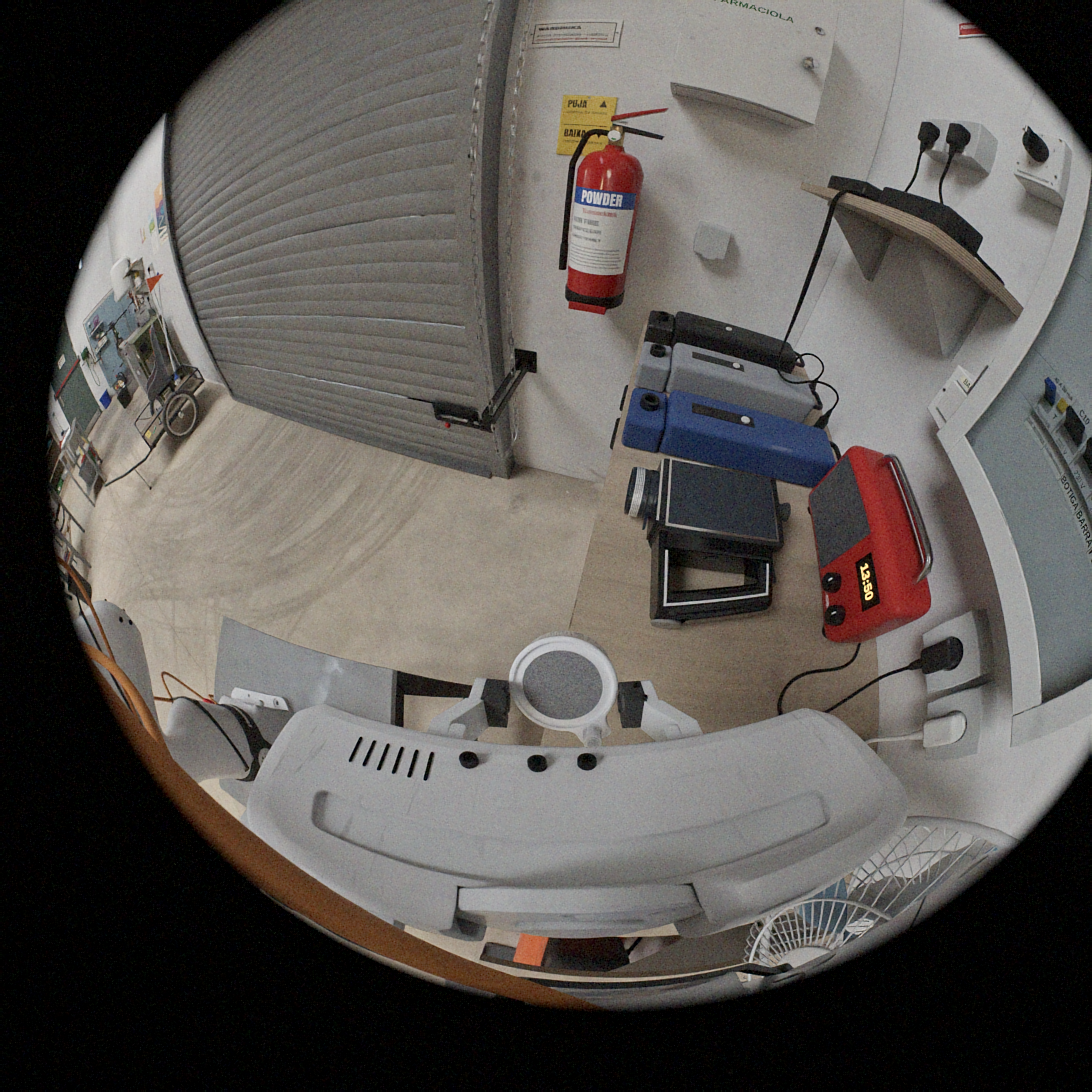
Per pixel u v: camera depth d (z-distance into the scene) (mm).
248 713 179
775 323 878
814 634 378
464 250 764
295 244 746
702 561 405
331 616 970
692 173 621
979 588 223
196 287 824
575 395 1227
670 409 519
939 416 316
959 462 225
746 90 363
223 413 1465
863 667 342
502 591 1207
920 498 372
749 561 391
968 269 191
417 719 821
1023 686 74
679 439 517
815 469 509
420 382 1196
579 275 729
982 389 198
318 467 1392
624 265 730
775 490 450
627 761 78
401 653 966
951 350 326
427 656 985
